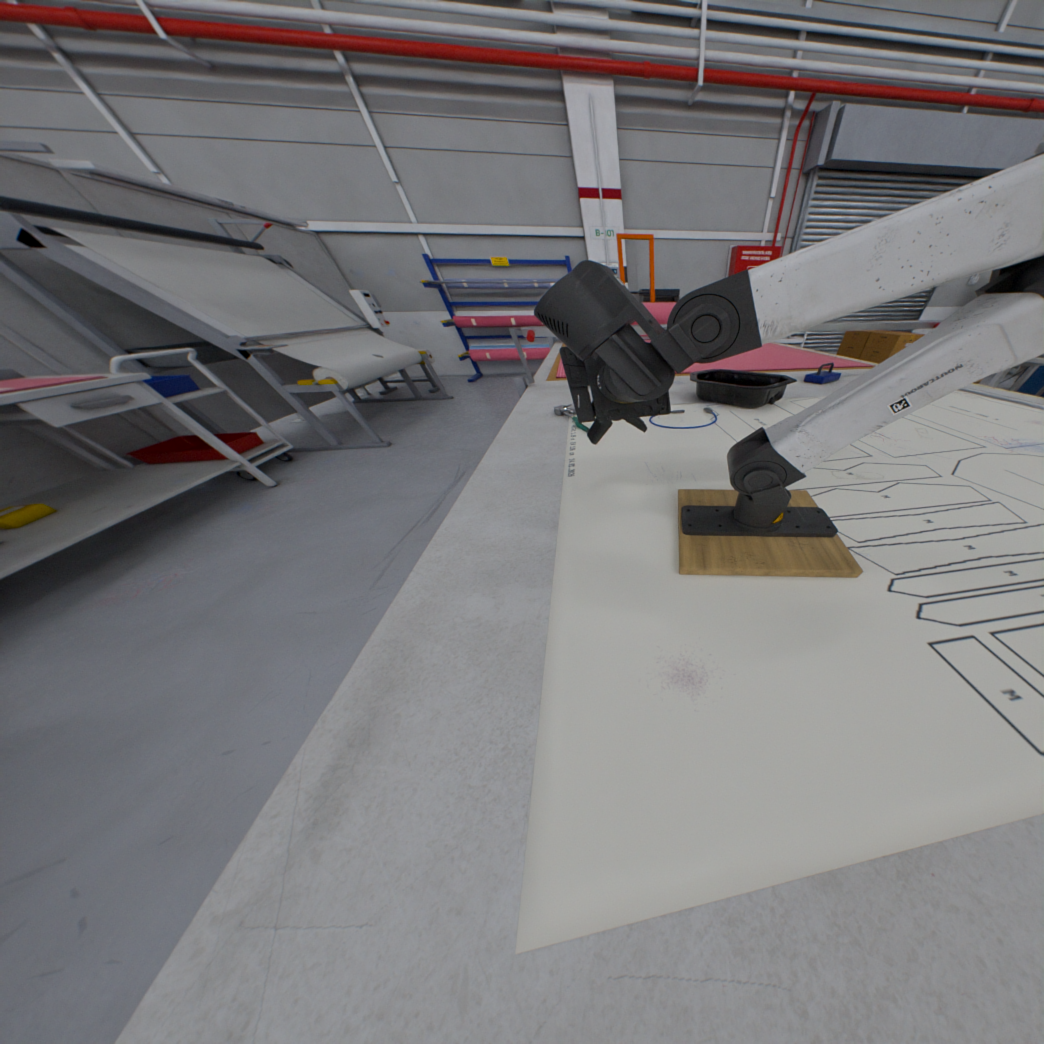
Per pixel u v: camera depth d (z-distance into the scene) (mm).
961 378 245
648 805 202
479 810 200
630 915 166
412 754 225
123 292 1727
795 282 206
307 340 2446
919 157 3808
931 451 671
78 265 1628
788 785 210
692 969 152
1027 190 168
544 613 327
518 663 282
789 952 156
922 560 390
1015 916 165
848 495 521
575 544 420
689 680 268
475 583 362
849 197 4220
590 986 149
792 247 4473
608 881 175
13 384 1295
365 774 216
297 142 3253
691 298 214
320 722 243
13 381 1346
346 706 252
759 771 216
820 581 362
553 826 194
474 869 180
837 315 223
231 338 1950
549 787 210
